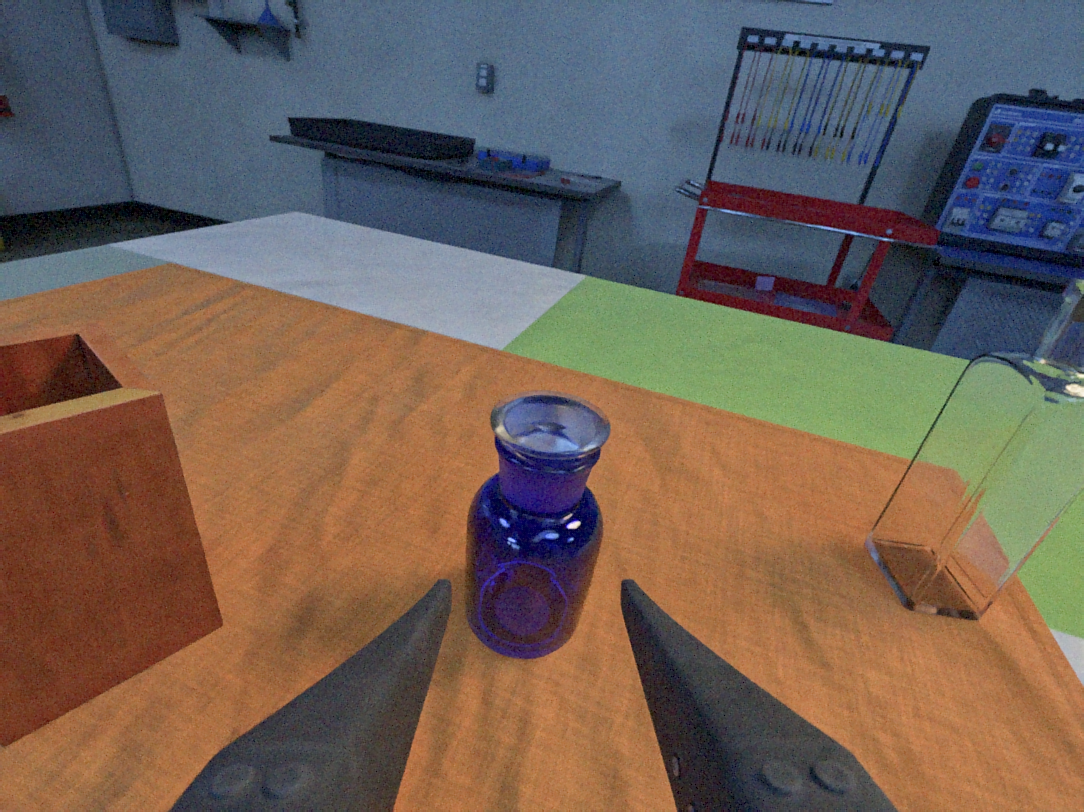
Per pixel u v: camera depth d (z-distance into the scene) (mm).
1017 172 1873
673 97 2396
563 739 205
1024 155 1853
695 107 2387
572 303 662
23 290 496
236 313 509
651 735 211
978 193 1937
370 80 2776
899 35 2074
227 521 280
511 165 2364
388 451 350
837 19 2109
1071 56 1956
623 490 345
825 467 400
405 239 831
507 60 2537
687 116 2411
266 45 2864
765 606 275
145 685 203
